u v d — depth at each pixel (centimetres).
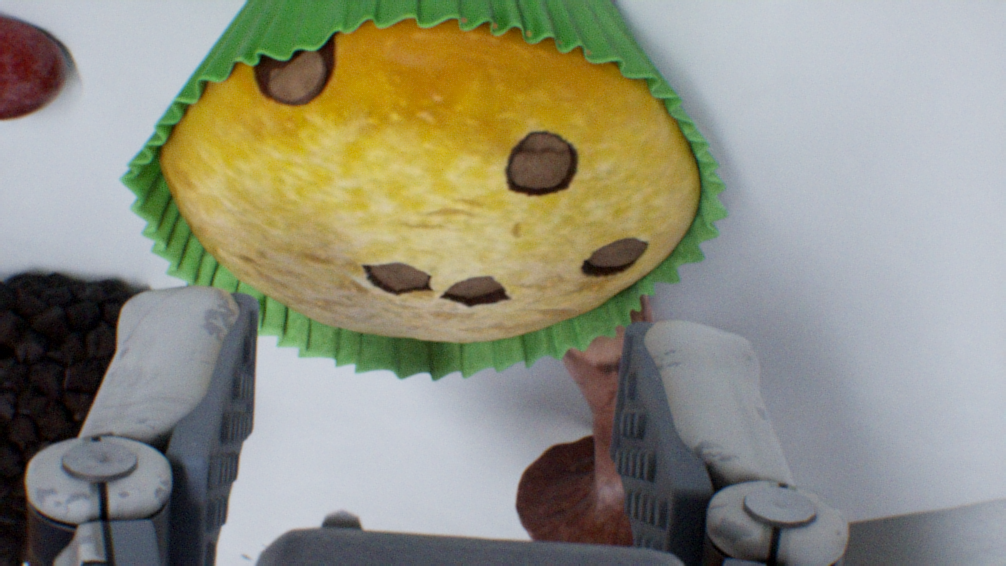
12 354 30.2
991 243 31.1
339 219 24.3
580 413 35.1
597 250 25.4
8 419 29.7
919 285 32.0
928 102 28.4
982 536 46.5
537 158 23.8
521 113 23.2
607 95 23.5
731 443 17.9
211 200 25.0
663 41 27.4
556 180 24.0
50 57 26.9
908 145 29.2
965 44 27.4
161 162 25.4
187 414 17.7
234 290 27.6
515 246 24.7
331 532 10.1
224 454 18.3
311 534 10.1
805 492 17.2
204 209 25.2
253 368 20.3
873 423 35.4
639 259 25.7
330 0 23.8
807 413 35.1
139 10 26.9
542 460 34.9
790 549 16.4
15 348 30.0
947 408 35.0
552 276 25.4
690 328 20.1
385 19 23.0
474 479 37.0
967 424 35.4
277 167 24.0
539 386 34.4
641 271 26.1
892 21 27.1
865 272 31.7
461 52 22.9
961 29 27.2
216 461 17.3
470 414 35.1
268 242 25.2
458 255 24.8
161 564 16.7
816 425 35.4
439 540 10.1
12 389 29.7
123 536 15.7
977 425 35.4
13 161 29.5
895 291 32.1
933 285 32.0
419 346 28.9
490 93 23.0
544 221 24.4
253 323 20.1
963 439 35.8
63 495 16.1
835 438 35.8
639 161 24.1
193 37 27.3
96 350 30.0
